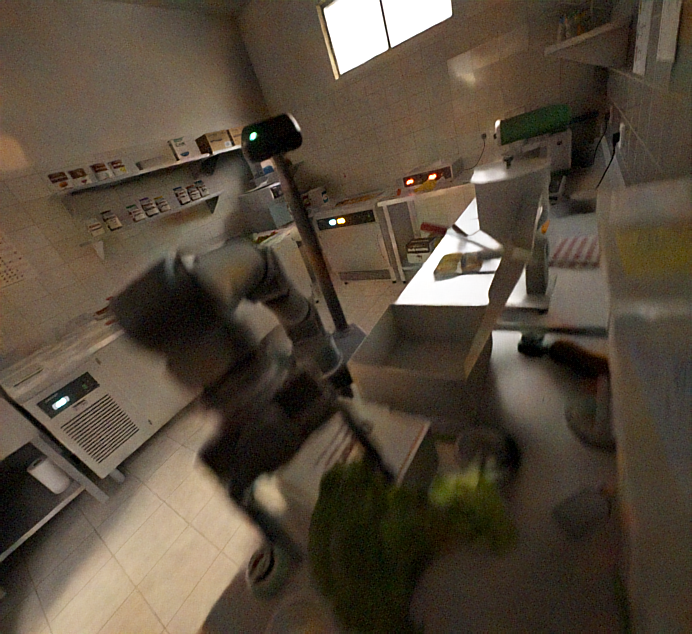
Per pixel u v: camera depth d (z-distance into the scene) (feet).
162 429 8.075
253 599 1.632
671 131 2.083
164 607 4.461
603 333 2.504
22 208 6.992
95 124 8.007
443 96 9.200
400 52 9.161
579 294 2.920
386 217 9.869
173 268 0.735
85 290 7.928
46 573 5.523
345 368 3.529
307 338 3.381
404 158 10.739
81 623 4.624
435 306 2.783
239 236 11.432
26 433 5.506
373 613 0.729
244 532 5.041
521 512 1.594
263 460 0.721
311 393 0.808
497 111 8.738
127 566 5.165
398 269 10.708
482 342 1.720
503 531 0.803
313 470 1.765
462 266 3.331
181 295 0.716
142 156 8.886
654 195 1.393
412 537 0.877
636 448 0.562
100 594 4.906
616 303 0.901
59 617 4.798
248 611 1.594
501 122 6.126
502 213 2.600
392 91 9.820
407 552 0.874
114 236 8.396
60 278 7.537
